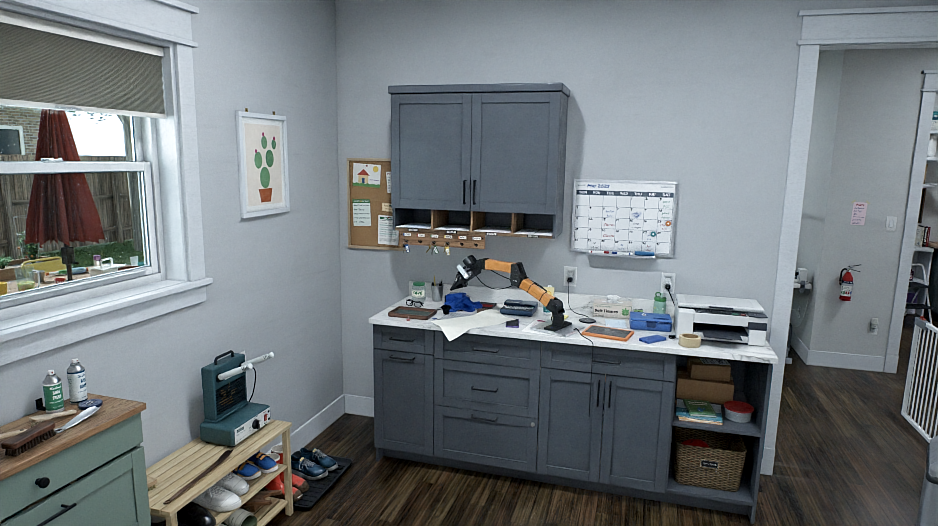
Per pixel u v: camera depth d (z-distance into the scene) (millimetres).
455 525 2992
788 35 3146
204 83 2749
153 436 2586
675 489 3133
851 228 5214
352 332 4187
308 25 3548
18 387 1993
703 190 3390
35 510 1763
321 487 3300
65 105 2129
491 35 3584
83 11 2110
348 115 3930
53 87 2084
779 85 3196
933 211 7402
